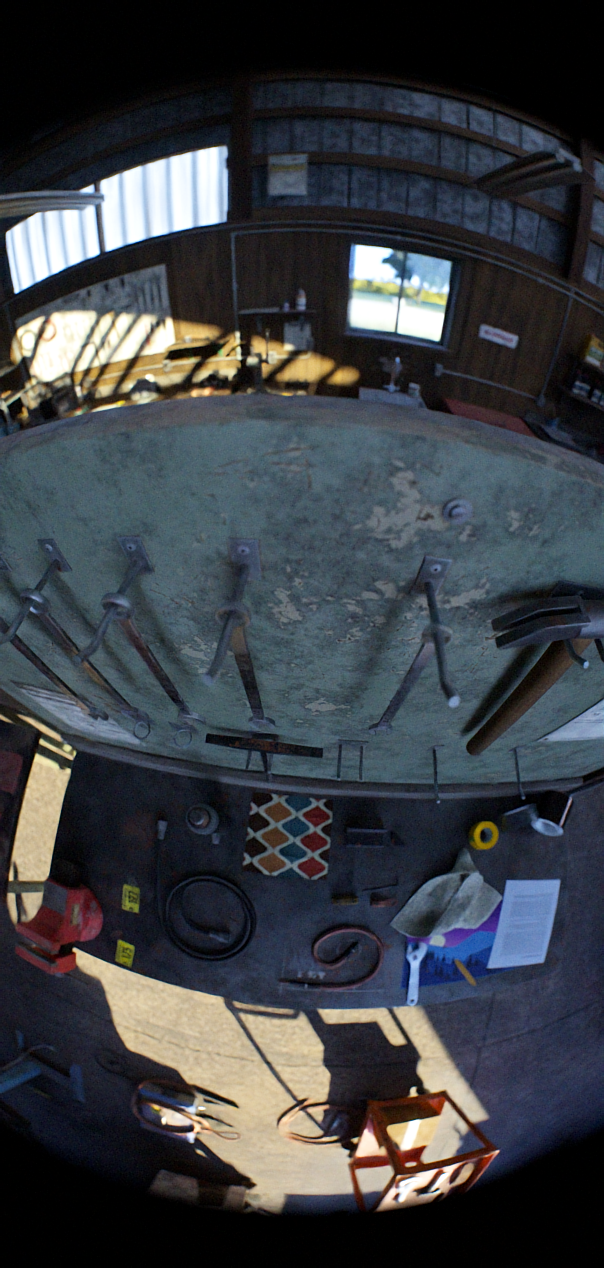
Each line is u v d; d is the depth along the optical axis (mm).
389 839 835
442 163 667
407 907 725
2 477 162
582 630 182
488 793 818
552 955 577
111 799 865
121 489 177
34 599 203
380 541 197
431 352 2207
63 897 595
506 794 848
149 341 2224
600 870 1315
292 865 798
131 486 176
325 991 599
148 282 1714
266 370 2539
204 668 362
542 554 184
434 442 140
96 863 756
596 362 1641
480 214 1045
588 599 205
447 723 432
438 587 221
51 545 216
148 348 2284
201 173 901
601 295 1211
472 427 154
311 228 1388
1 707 1123
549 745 509
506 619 213
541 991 950
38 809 1525
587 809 1546
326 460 157
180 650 334
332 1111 608
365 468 158
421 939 673
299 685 371
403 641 282
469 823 848
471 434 144
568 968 995
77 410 2500
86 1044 729
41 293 1529
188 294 1887
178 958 633
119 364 2402
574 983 917
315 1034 967
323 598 247
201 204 1206
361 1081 755
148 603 272
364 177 965
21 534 208
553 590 207
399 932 690
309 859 808
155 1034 886
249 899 739
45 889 596
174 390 2505
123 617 212
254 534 203
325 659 319
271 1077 781
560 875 724
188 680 394
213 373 2366
